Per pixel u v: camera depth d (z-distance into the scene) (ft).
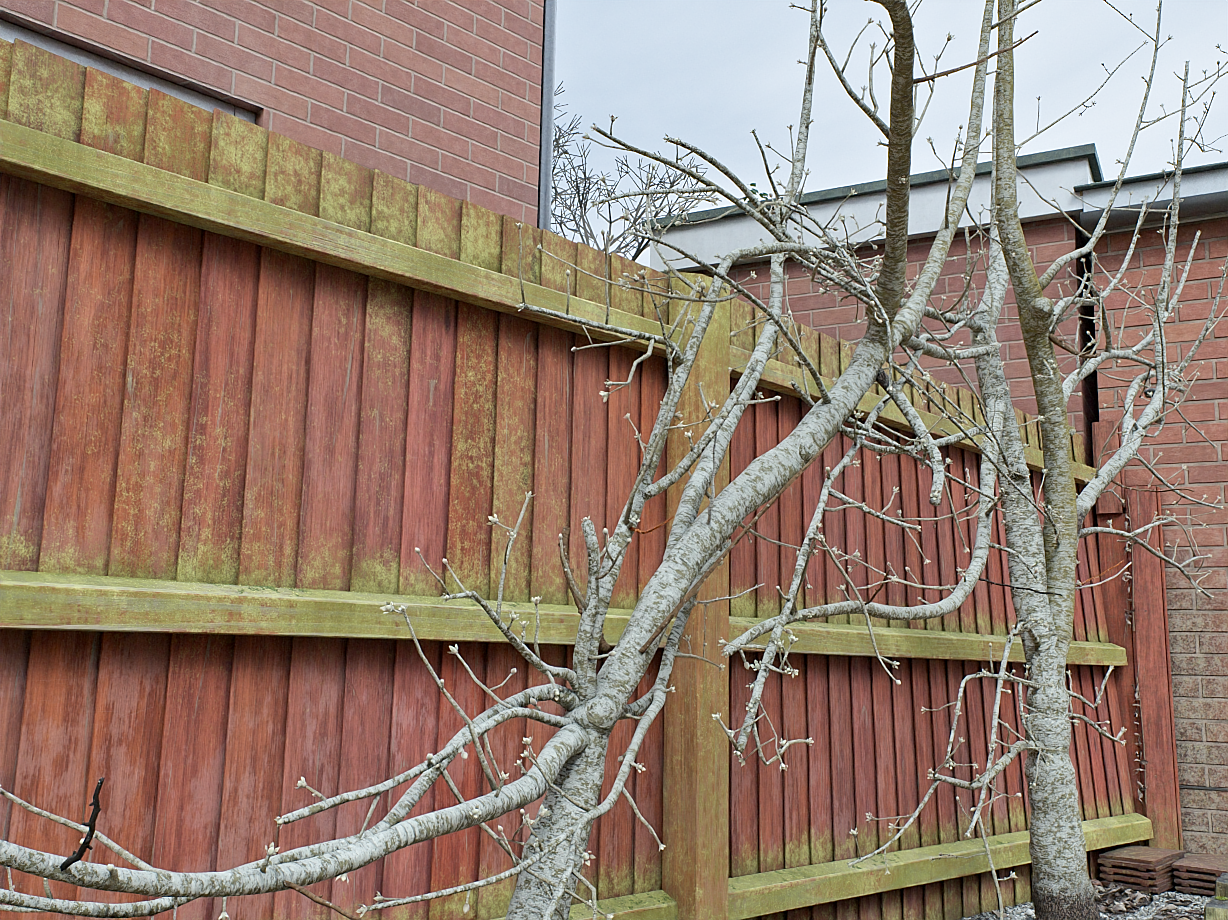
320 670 6.506
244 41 11.267
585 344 8.178
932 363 15.666
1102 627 13.861
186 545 6.037
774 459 6.528
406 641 6.899
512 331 7.725
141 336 5.994
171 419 6.075
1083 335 15.395
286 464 6.497
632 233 5.267
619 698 5.740
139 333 5.987
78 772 5.593
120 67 10.554
